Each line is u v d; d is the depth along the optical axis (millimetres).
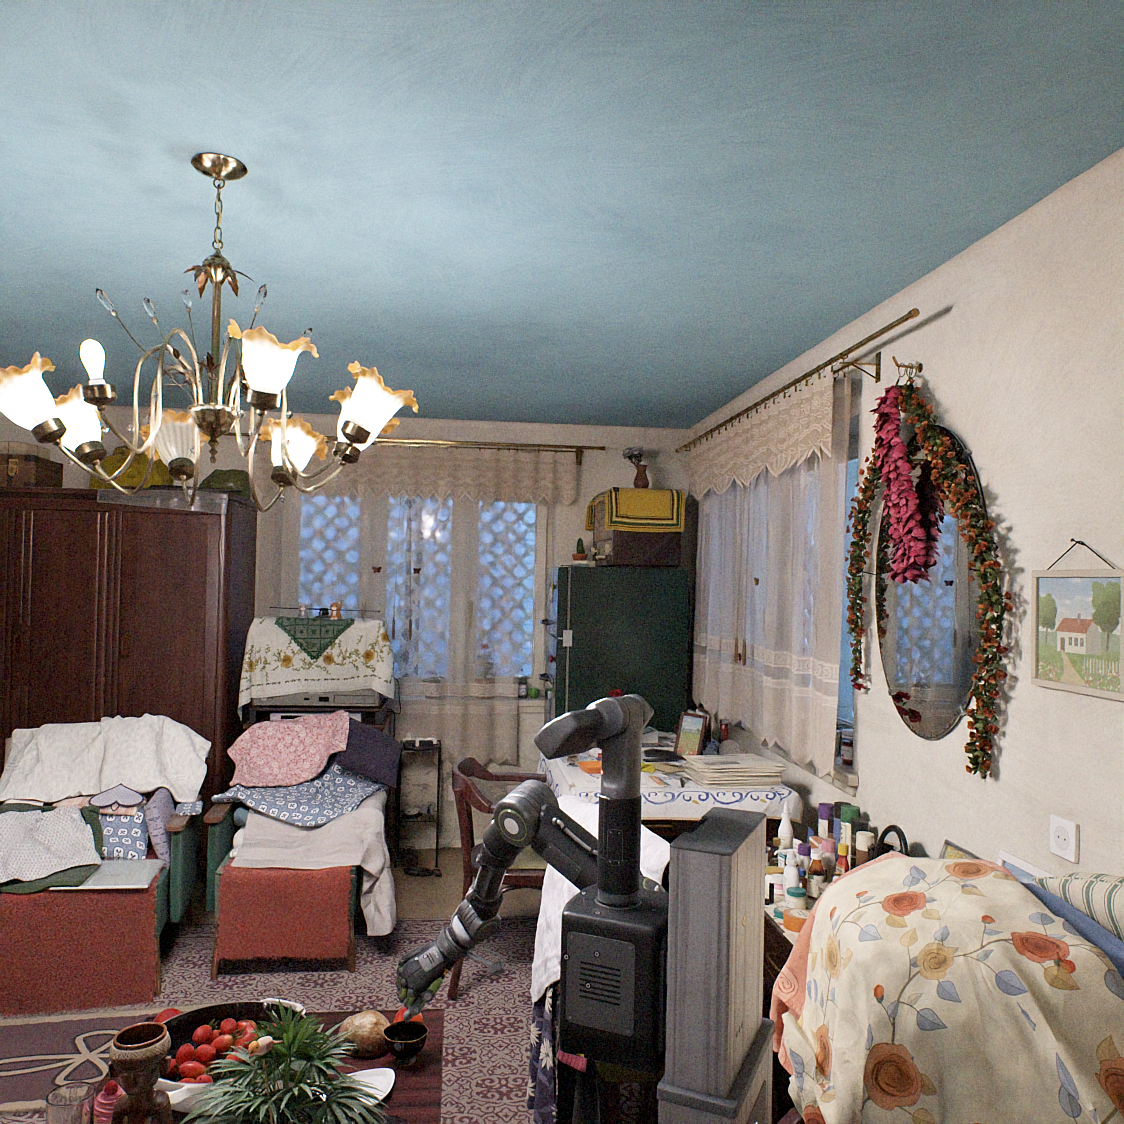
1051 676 2026
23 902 3081
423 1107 1557
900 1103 1241
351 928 3455
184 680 4359
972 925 1342
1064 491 2009
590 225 2263
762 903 1381
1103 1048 1192
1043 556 2076
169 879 3382
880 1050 1272
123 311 3108
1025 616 2136
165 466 4745
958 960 1296
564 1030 1322
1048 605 2040
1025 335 2162
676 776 3394
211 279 1948
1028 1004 1217
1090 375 1934
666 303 2882
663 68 1564
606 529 4552
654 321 3084
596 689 4552
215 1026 1774
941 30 1440
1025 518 2145
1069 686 1951
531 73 1588
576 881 1524
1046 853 2040
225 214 2245
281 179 2038
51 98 1709
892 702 2778
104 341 3523
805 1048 1524
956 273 2470
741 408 4359
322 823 3581
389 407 1910
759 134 1786
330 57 1553
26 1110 2525
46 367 1847
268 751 3947
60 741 3646
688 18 1423
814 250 2397
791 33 1456
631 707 1357
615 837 1345
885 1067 1262
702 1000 1202
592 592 4554
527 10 1413
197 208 2212
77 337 3471
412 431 5100
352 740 3920
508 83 1622
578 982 1310
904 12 1397
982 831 2289
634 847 1351
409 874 4584
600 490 5210
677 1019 1215
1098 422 1906
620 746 1354
